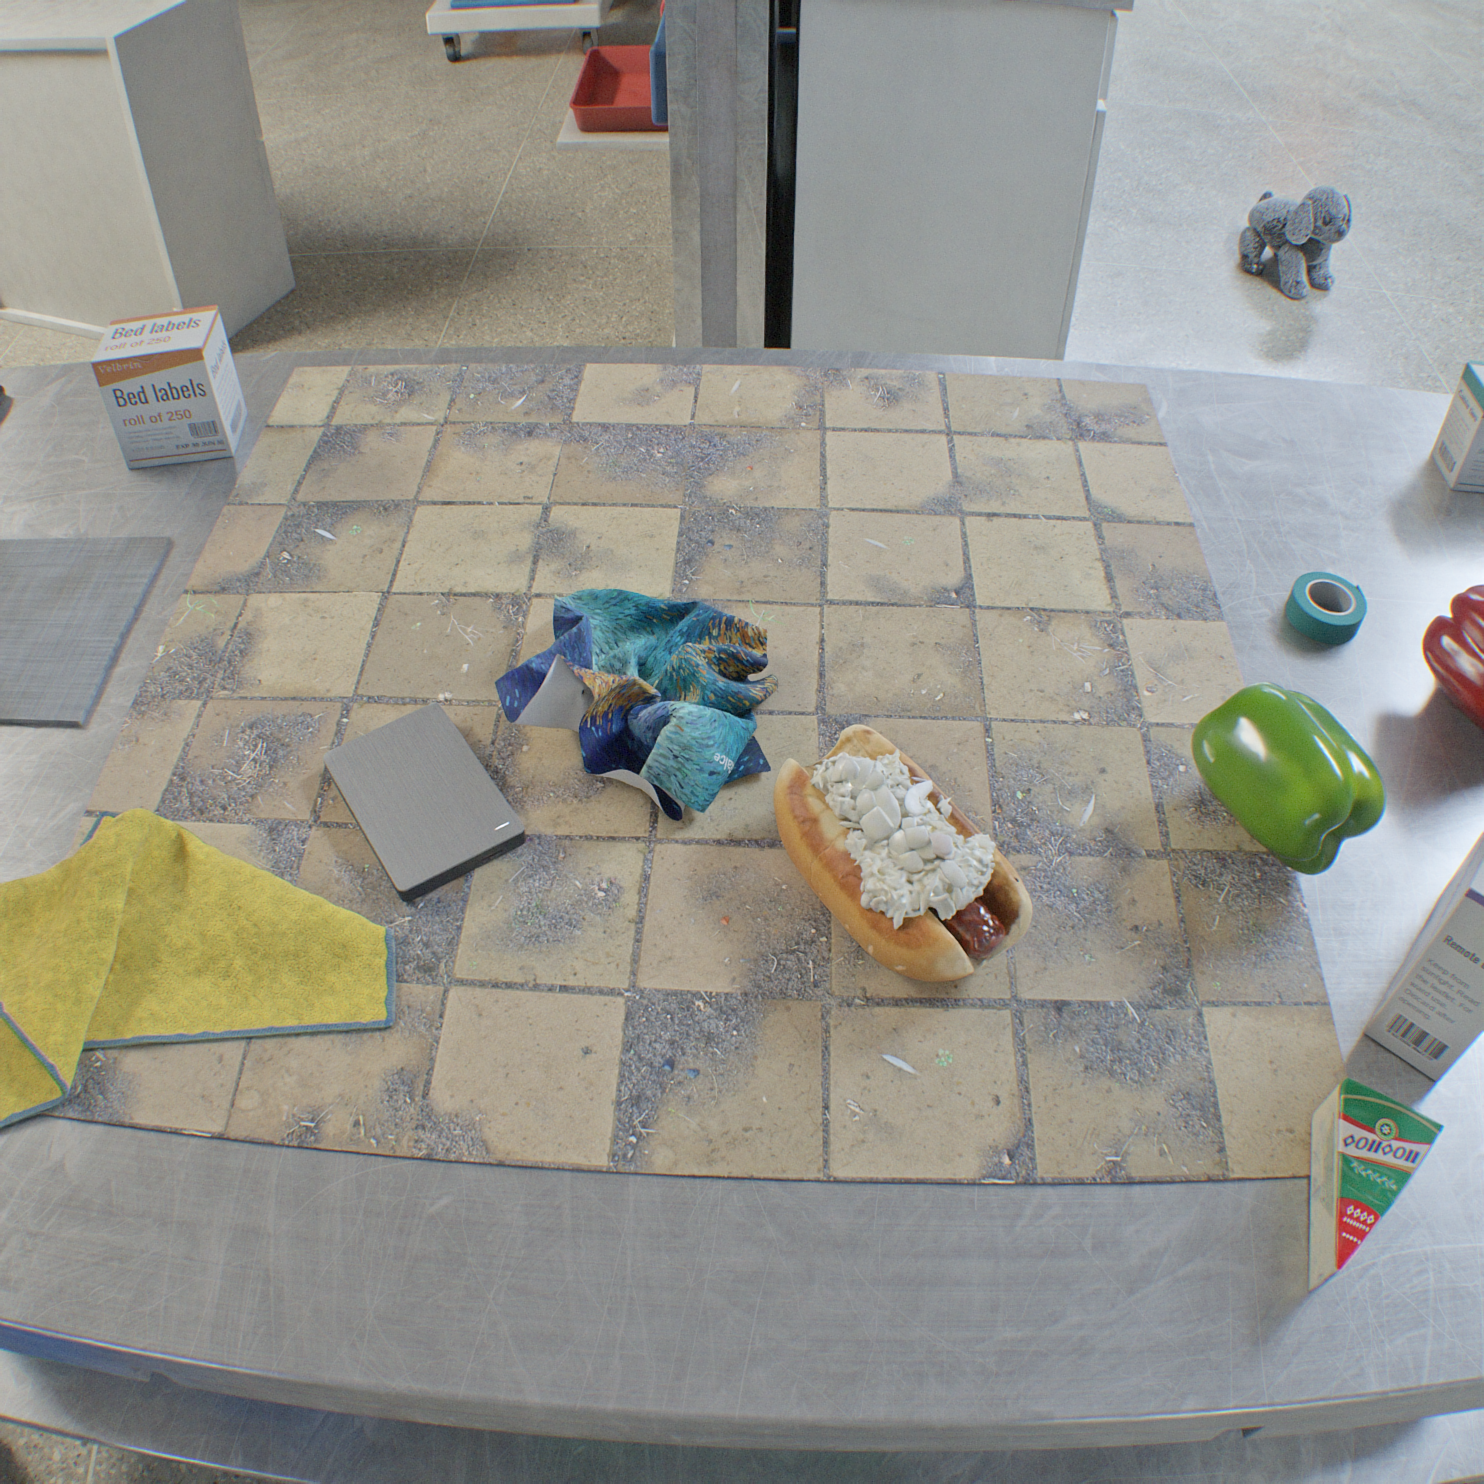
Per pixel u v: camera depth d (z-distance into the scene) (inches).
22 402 39.64
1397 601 32.50
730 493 35.22
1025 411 37.90
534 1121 23.14
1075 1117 23.07
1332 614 31.05
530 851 27.24
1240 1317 20.40
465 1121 23.13
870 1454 39.95
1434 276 116.11
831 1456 39.94
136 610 32.51
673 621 31.14
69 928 24.71
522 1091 23.55
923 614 31.99
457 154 131.32
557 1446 40.16
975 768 28.68
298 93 147.41
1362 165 134.20
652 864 27.01
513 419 37.71
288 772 28.71
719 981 25.13
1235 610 32.20
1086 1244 21.48
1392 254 118.73
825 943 25.70
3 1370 40.55
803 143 77.72
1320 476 36.12
